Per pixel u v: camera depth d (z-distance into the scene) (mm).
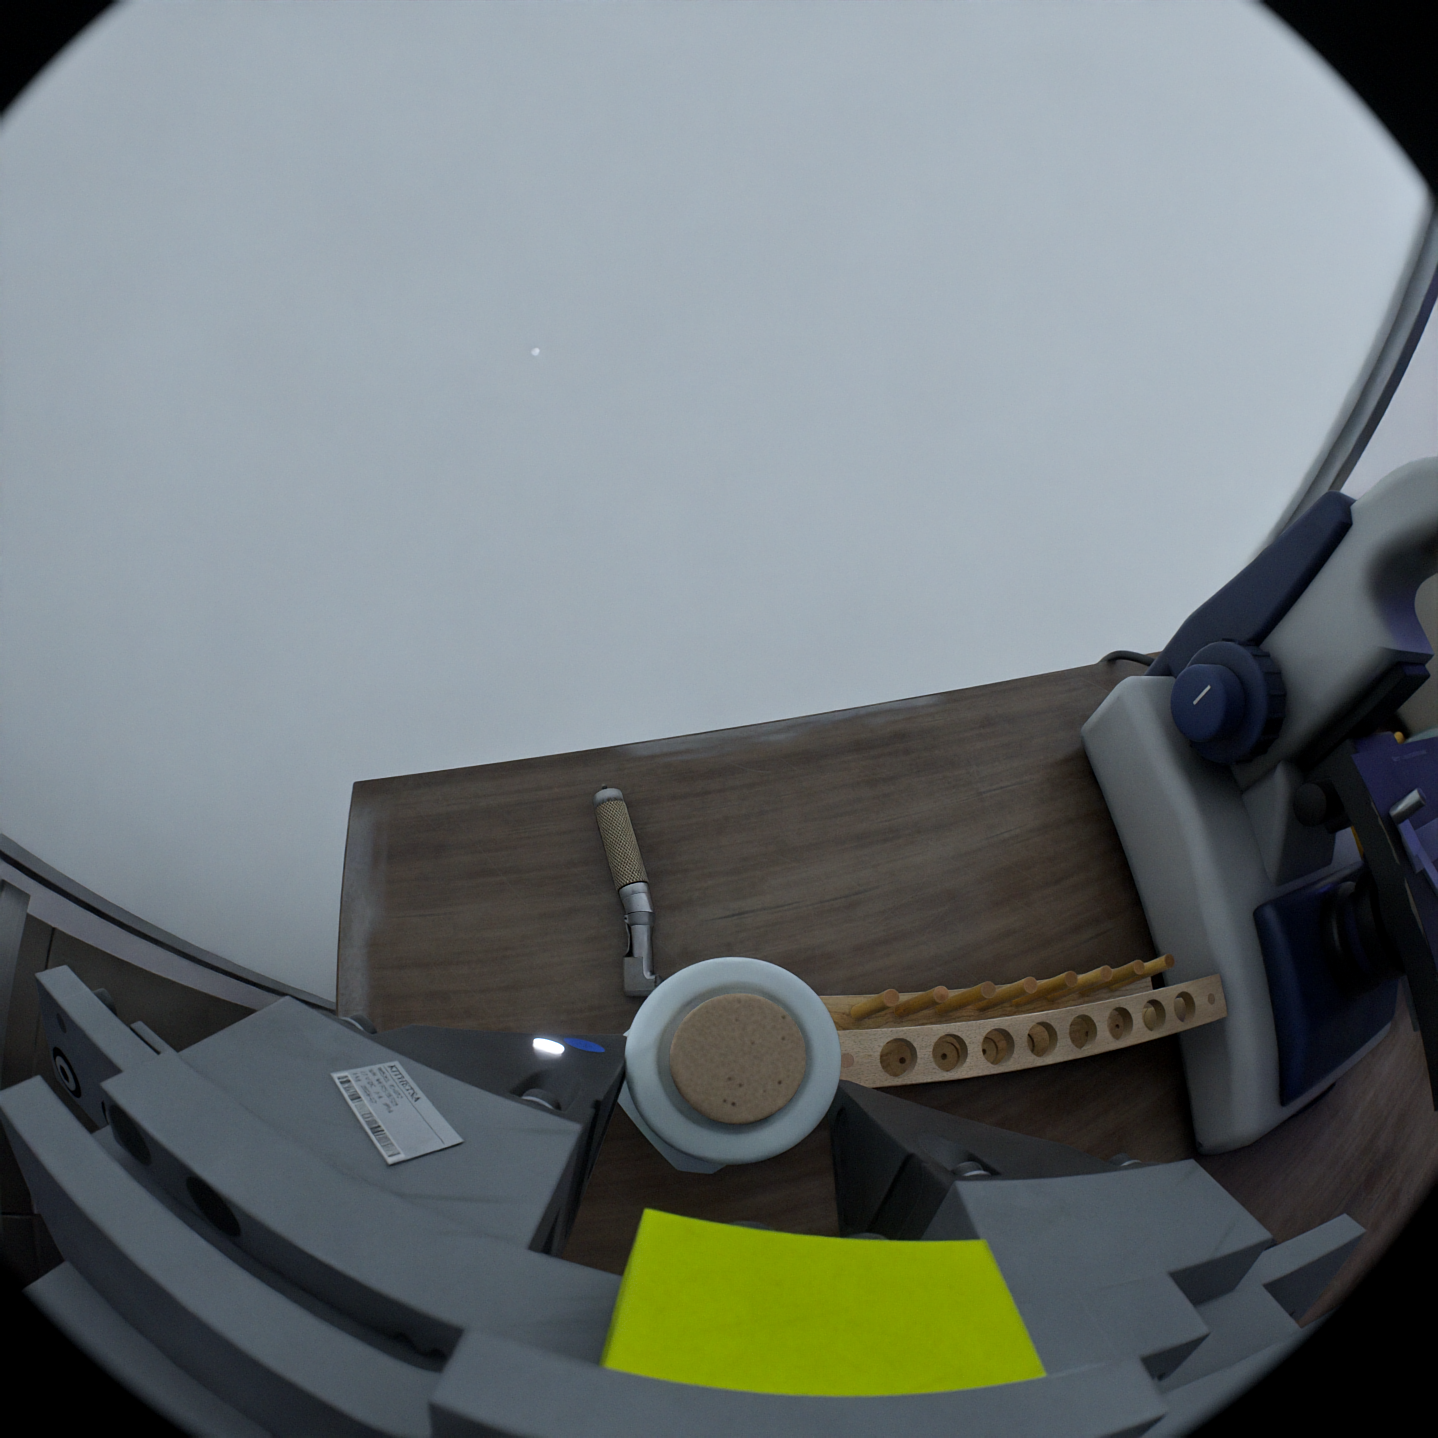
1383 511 100
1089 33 70
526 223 120
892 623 288
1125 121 94
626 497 201
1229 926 153
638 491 200
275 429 145
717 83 95
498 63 81
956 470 215
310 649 220
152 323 101
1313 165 79
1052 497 235
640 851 241
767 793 260
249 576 183
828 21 81
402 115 86
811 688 319
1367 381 173
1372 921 105
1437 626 214
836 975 207
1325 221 99
